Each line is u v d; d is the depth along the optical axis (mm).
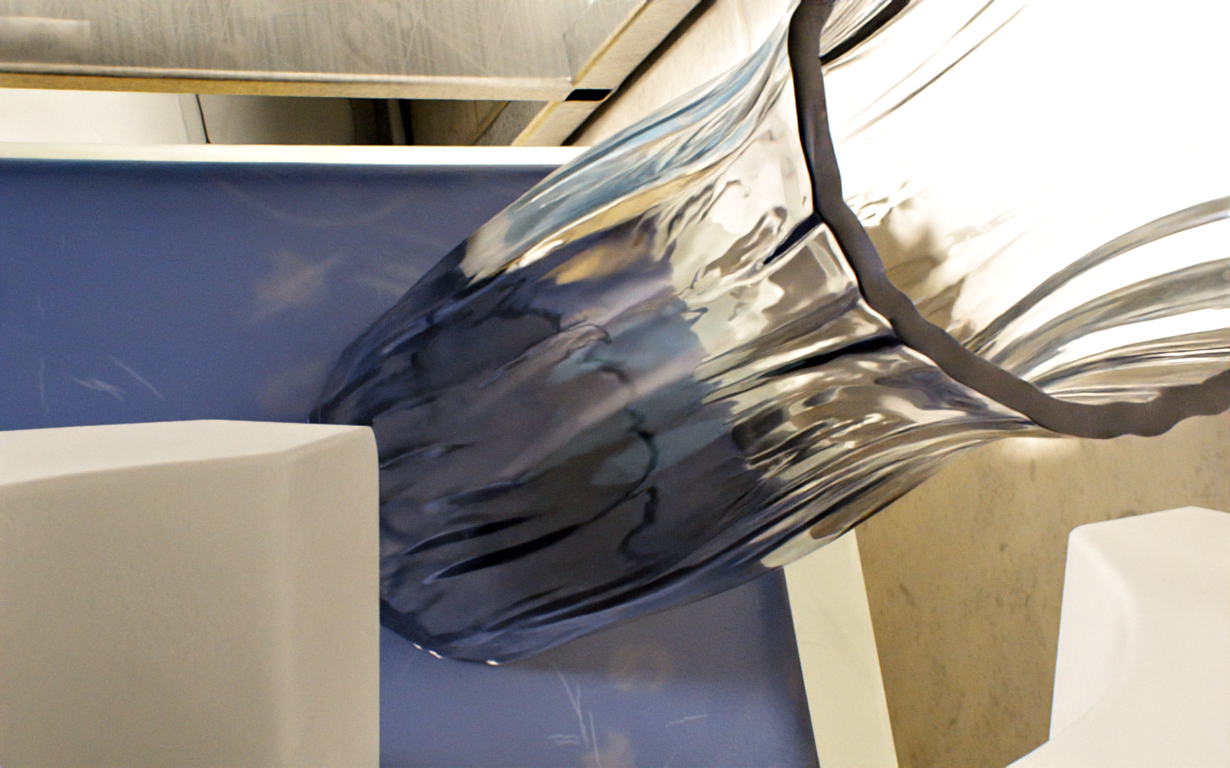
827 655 451
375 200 370
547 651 360
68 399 333
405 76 715
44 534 74
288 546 91
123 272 343
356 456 108
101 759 79
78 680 77
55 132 917
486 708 351
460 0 733
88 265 341
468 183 383
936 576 564
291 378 352
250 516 87
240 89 697
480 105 938
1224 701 52
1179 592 65
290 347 353
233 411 345
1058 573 507
